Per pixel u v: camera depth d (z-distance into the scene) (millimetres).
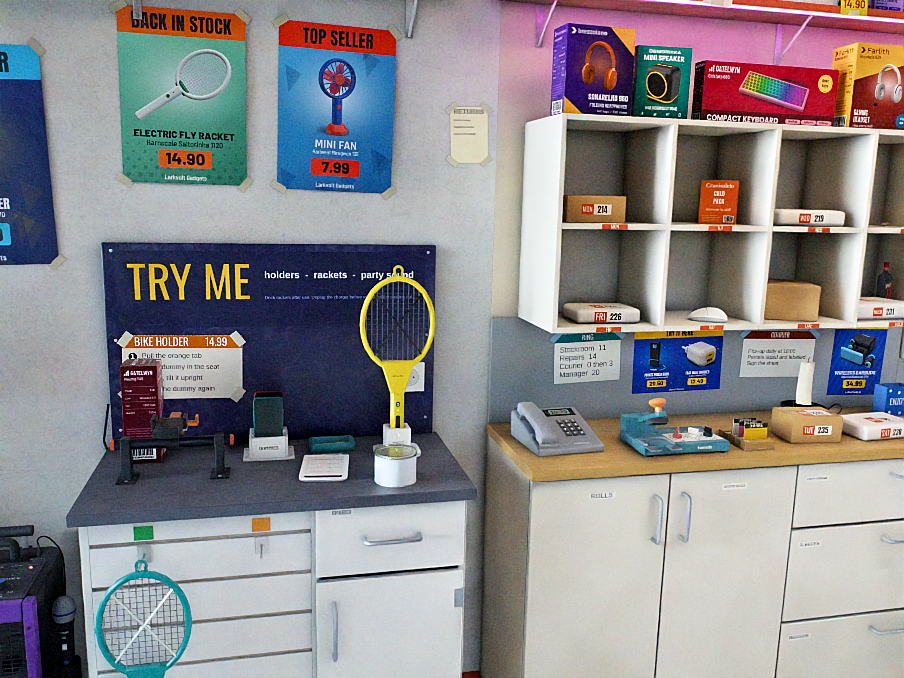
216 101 1953
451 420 2259
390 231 2118
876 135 2091
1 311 1932
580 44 1939
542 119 2014
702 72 2062
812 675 2228
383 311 2135
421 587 1847
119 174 1934
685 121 1958
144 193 1958
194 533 1718
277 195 2033
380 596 1826
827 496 2124
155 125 1932
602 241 2252
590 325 2028
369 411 2178
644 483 1984
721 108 2083
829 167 2260
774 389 2479
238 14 1930
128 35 1883
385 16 2014
